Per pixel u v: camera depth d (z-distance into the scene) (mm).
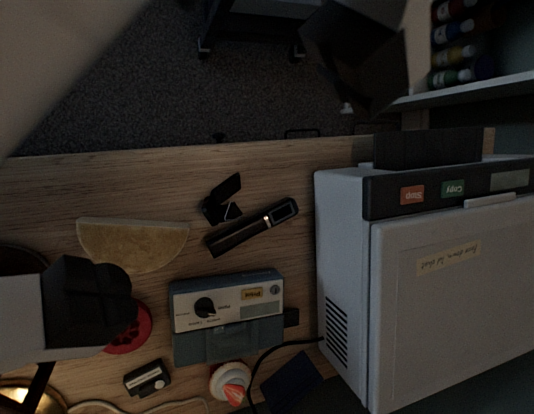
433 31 900
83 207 388
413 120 1365
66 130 986
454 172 399
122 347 414
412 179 376
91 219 381
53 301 64
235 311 435
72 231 388
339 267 442
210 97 1122
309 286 527
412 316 389
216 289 420
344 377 467
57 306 62
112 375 437
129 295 78
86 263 72
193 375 482
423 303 392
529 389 547
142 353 447
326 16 55
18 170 357
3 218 360
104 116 1016
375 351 384
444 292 402
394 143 465
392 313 377
